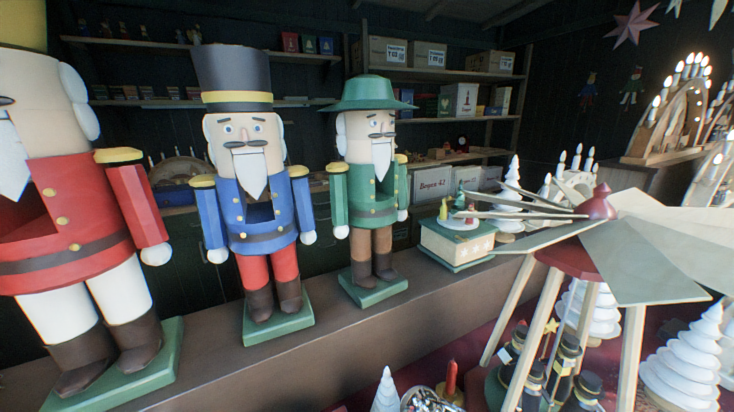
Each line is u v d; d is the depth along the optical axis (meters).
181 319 0.361
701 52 1.638
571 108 2.317
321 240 1.874
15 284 0.207
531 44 2.455
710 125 0.977
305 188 0.332
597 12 2.048
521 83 2.598
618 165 0.799
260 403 0.337
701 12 1.612
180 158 1.660
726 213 0.243
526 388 0.305
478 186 2.856
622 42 1.951
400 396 0.411
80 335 0.260
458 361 0.466
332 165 0.338
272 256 0.344
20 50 0.189
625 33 1.853
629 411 0.254
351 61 2.160
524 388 0.306
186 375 0.300
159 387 0.283
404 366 0.460
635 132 0.794
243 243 0.298
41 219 0.244
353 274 0.415
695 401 0.355
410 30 2.317
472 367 0.454
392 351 0.431
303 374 0.356
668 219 0.229
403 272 0.483
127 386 0.268
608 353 0.472
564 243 0.268
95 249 0.233
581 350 0.329
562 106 2.378
